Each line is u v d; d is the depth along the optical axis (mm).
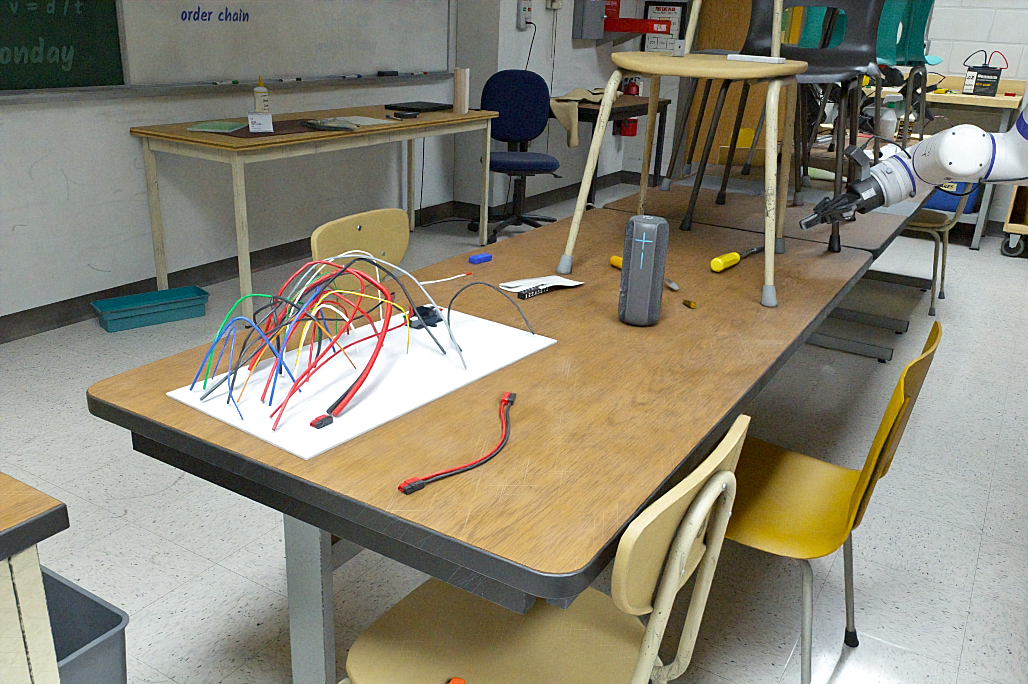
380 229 2018
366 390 1171
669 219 2298
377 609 1898
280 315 1209
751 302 1637
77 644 1454
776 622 1918
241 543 2107
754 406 3006
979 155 1671
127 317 3408
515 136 5215
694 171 6817
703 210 2430
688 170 2993
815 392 3146
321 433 1047
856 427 2883
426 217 5365
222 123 3602
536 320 1484
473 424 1097
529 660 1163
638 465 1015
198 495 2302
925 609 1985
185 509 2236
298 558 1309
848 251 2053
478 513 902
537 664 1156
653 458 1033
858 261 1968
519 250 1923
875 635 1891
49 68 3151
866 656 1826
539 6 5388
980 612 1984
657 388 1232
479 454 1023
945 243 4246
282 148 3442
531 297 1605
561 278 1727
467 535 863
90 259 3475
